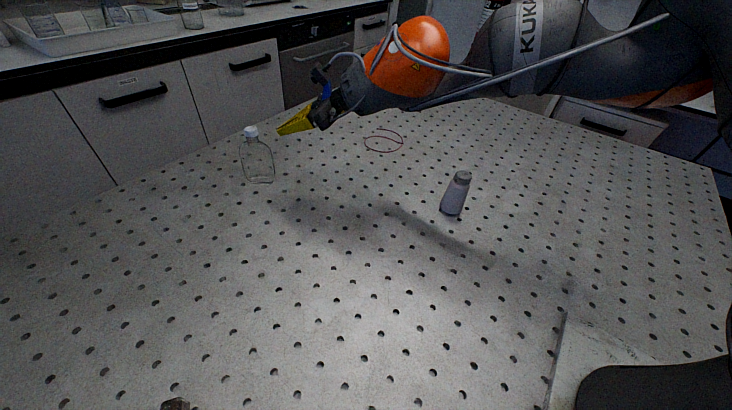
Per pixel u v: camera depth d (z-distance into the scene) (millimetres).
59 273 543
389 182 801
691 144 1802
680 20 343
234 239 626
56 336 465
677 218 771
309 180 784
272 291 545
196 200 703
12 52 806
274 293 542
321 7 1491
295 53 1445
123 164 1056
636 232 723
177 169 782
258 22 1202
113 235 613
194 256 589
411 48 435
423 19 487
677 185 881
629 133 1467
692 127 1760
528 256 645
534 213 756
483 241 668
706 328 548
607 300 578
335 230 663
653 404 342
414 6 2323
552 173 883
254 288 547
